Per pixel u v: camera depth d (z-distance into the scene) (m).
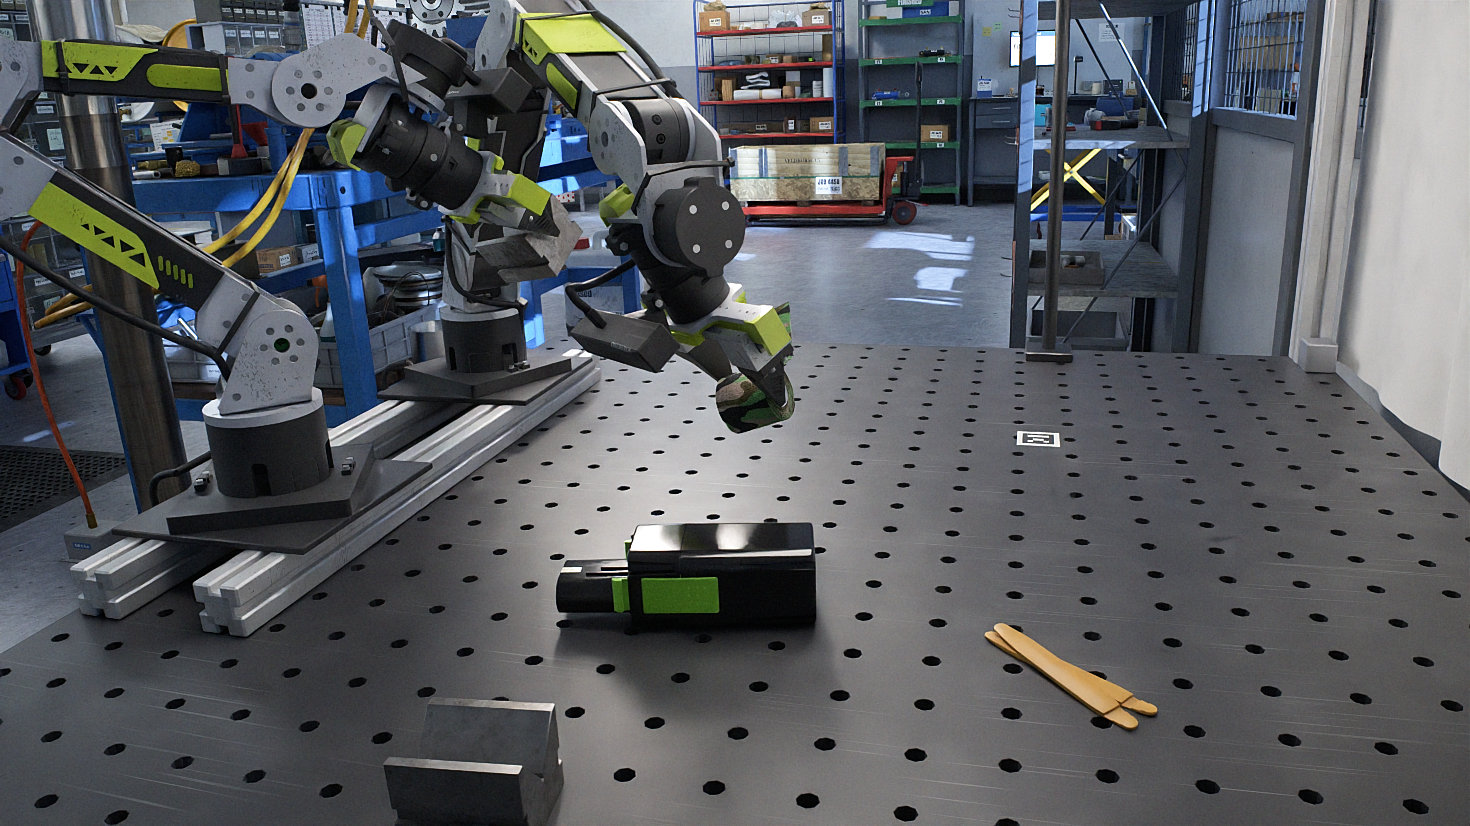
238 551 0.868
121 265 0.738
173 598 0.787
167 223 10.549
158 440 2.398
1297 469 0.964
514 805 0.494
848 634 0.703
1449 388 0.929
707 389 1.284
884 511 0.901
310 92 0.789
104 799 0.553
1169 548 0.807
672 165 0.753
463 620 0.741
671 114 0.791
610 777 0.564
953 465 1.001
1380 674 0.623
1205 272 2.534
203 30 5.386
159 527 0.805
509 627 0.729
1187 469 0.966
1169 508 0.881
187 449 3.397
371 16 0.816
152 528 0.803
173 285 0.760
